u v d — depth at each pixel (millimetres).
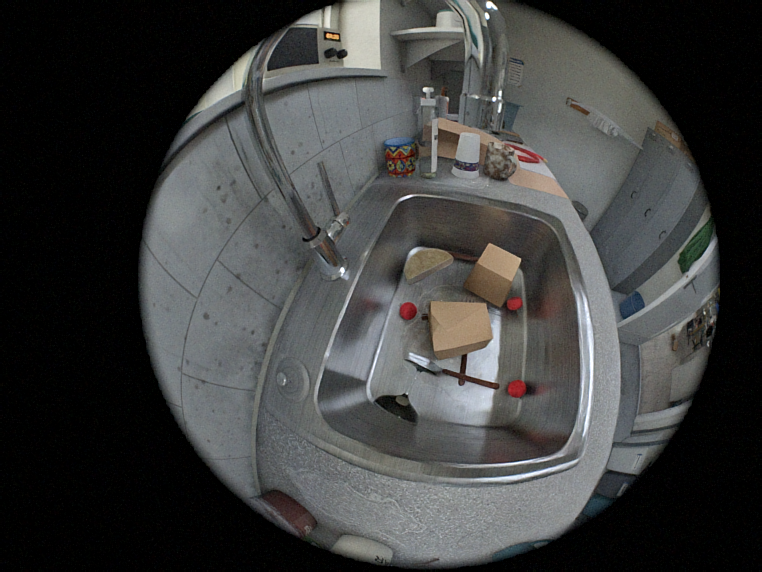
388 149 354
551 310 304
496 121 62
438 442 188
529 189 422
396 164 386
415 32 135
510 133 764
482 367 342
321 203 269
